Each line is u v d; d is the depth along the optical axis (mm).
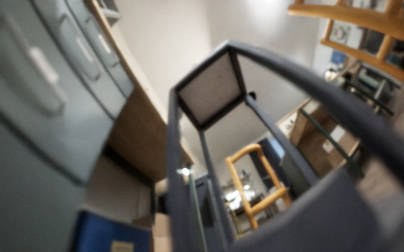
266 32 2002
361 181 293
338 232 69
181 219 175
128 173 830
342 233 65
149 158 846
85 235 162
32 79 74
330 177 111
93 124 220
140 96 560
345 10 232
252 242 138
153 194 946
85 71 220
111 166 679
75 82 182
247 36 1998
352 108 88
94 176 509
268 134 4011
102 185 544
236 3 1590
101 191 519
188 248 147
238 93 723
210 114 760
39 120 86
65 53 154
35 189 58
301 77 179
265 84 2831
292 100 3600
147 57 1775
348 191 82
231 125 3366
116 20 792
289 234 114
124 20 1301
